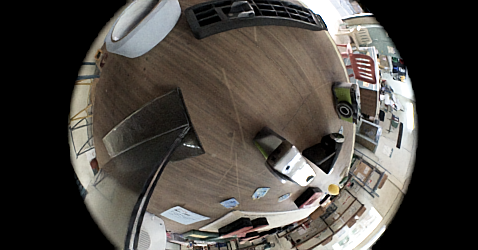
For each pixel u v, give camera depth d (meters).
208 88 0.106
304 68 0.124
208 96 0.109
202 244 1.326
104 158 0.068
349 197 1.164
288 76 0.123
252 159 0.158
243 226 0.202
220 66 0.100
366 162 1.194
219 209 0.197
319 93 0.149
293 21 0.071
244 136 0.140
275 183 0.204
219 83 0.107
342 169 0.430
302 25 0.081
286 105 0.139
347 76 0.159
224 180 0.161
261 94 0.124
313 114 0.161
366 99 0.658
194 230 0.231
